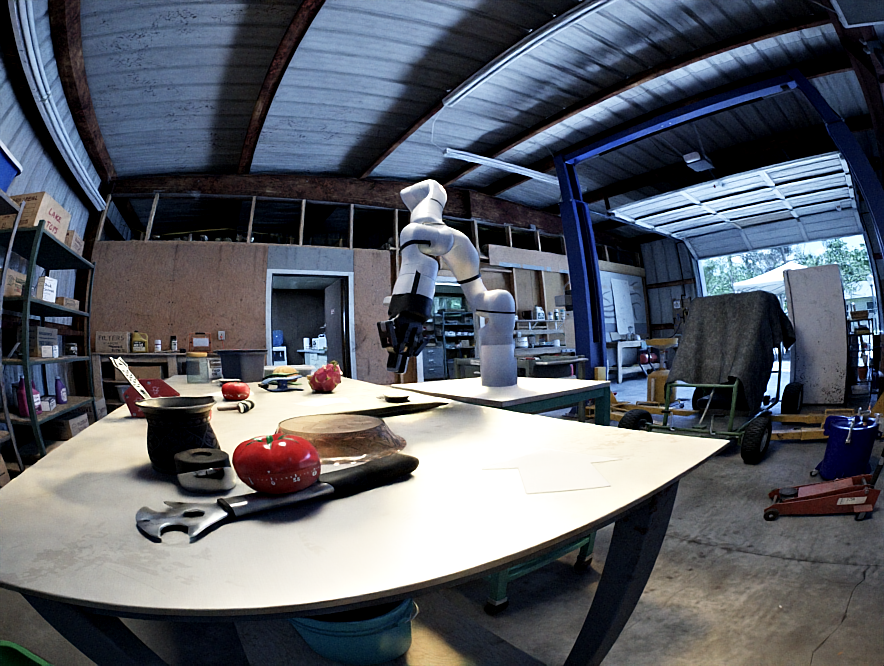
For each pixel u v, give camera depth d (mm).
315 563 162
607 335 6629
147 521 175
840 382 2231
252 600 112
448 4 1698
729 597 531
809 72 1427
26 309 1197
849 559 386
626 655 410
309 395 928
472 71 2738
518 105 3430
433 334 8930
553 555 863
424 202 887
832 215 3759
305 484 245
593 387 964
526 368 2131
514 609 750
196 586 112
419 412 684
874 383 2350
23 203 966
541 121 3798
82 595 63
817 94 1281
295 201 4485
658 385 3557
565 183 3929
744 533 898
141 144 2962
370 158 4674
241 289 4011
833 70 1153
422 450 425
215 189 4036
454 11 1780
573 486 278
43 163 1653
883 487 674
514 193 6246
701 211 4788
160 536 158
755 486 1296
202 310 3776
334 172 4951
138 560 120
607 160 4740
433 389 1035
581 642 320
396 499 273
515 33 2090
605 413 991
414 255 738
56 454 253
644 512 325
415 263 731
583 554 953
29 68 582
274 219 6697
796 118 2411
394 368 671
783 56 1466
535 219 6505
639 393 4861
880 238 1294
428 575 154
